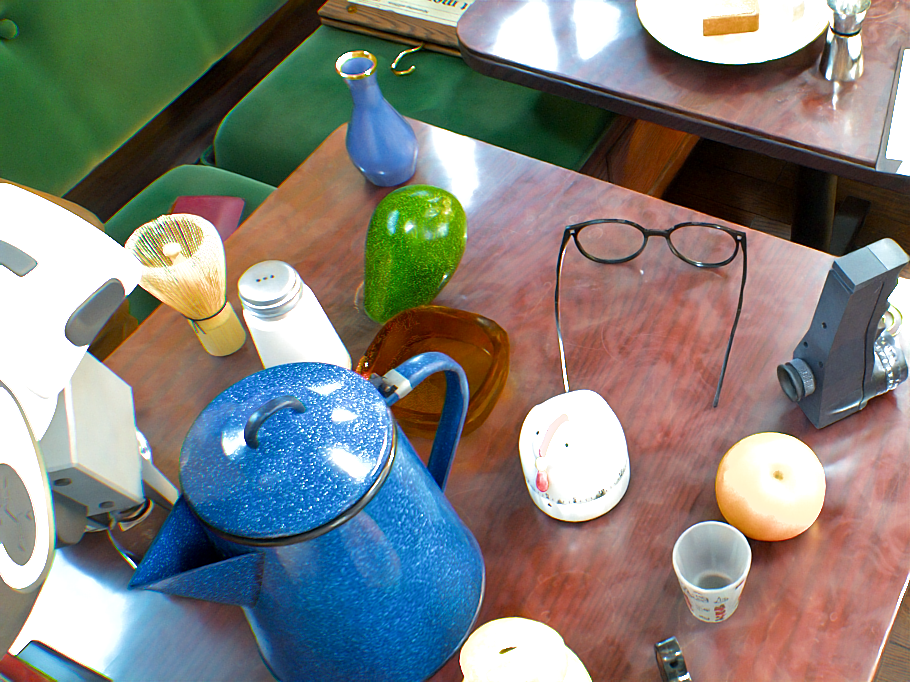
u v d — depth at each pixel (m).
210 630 0.696
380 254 0.797
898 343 0.837
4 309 0.429
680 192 1.843
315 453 0.552
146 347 0.835
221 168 1.362
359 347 0.835
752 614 0.702
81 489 0.505
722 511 0.713
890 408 0.800
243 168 1.341
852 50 1.006
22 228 0.454
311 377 0.587
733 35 1.060
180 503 0.571
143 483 0.599
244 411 0.567
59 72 1.153
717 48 1.032
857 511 0.748
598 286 0.873
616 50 1.057
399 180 0.937
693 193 1.841
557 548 0.731
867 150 0.970
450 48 1.390
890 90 1.020
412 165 0.936
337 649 0.622
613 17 1.089
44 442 0.475
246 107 1.341
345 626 0.608
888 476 0.765
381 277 0.803
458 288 0.871
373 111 0.890
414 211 0.791
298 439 0.555
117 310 0.949
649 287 0.872
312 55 1.397
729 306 0.860
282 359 0.761
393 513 0.586
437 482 0.702
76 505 0.518
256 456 0.549
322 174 0.951
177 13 1.261
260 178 1.337
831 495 0.755
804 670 0.679
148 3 1.225
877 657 0.684
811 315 0.854
